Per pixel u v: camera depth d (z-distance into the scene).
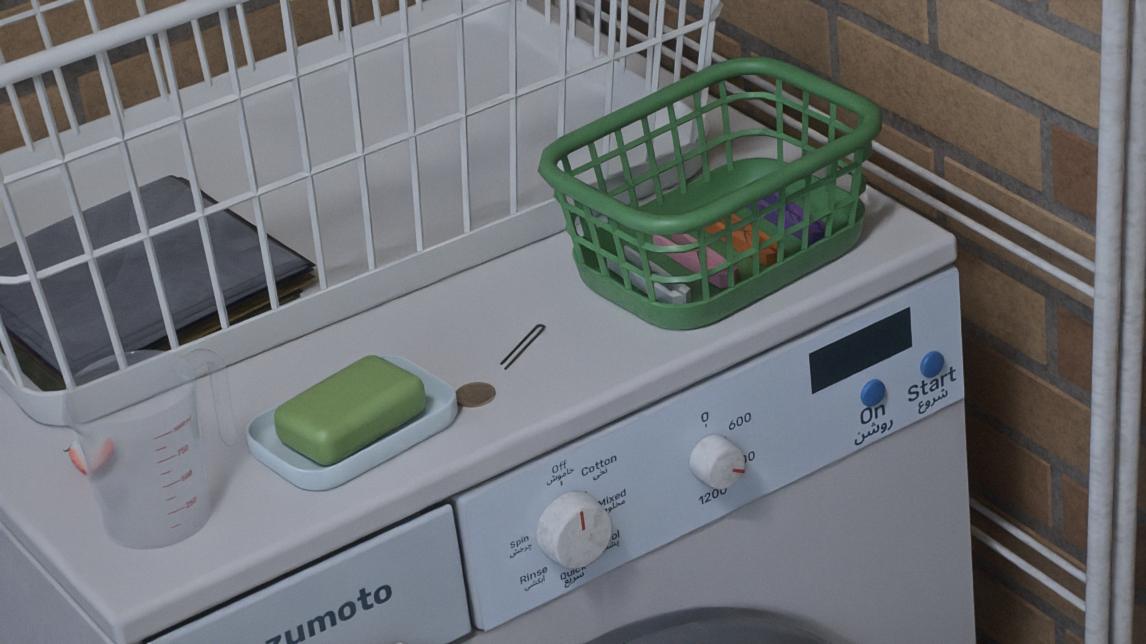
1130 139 1.850
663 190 1.993
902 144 2.108
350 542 1.727
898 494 1.975
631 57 2.161
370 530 1.731
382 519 1.732
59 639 1.767
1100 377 1.918
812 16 2.147
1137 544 2.046
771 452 1.887
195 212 1.787
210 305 1.874
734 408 1.854
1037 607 2.190
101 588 1.682
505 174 2.026
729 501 1.884
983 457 2.172
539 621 1.839
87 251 1.757
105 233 1.964
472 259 1.926
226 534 1.713
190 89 2.130
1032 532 2.156
